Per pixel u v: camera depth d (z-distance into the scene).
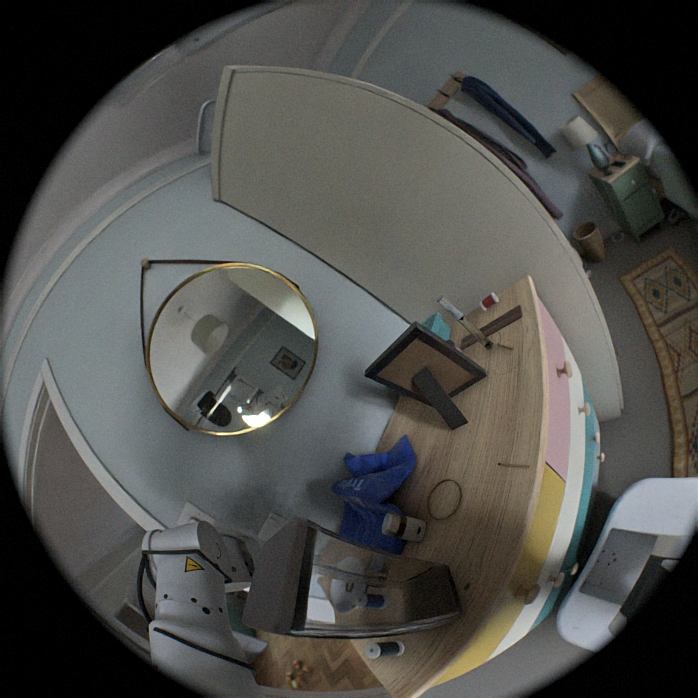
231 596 1.838
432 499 0.279
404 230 0.480
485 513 0.190
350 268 0.666
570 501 0.226
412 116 0.229
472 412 0.330
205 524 0.159
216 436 0.408
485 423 0.289
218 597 0.079
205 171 0.600
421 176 0.345
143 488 0.264
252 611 0.070
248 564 0.212
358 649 0.111
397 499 0.346
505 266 0.423
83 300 0.250
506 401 0.274
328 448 0.516
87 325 0.259
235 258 0.561
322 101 0.231
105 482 0.190
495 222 0.353
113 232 0.331
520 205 0.289
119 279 0.346
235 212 0.609
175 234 0.478
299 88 0.197
